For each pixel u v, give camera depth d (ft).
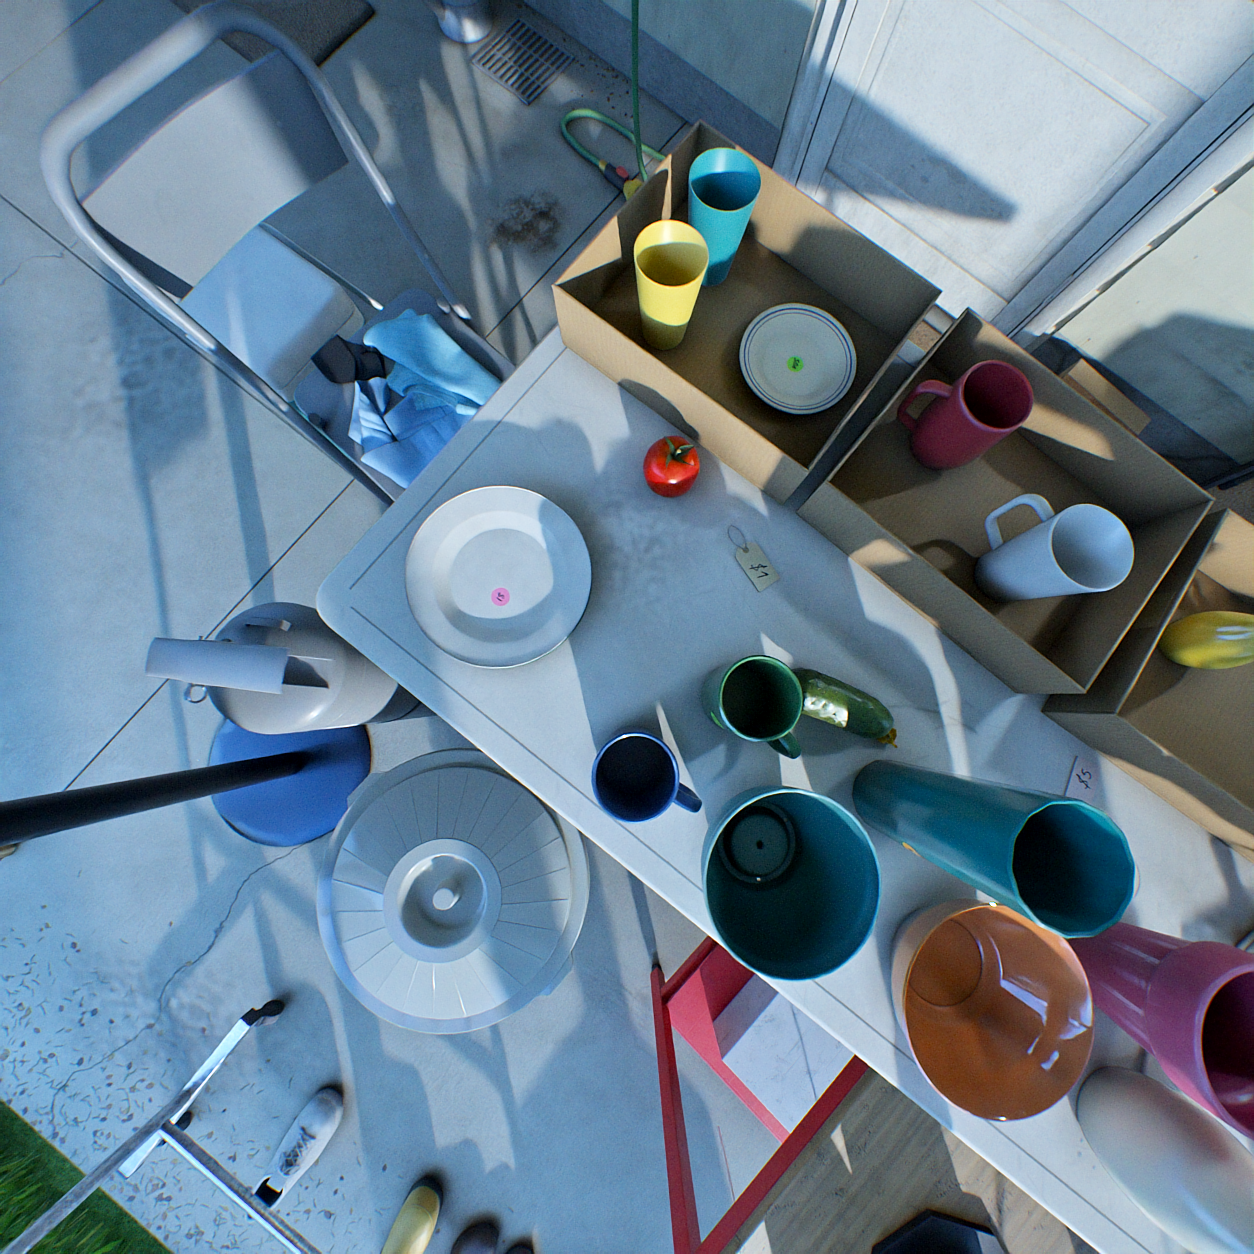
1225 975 1.138
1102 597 1.582
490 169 4.516
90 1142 3.392
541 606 1.537
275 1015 3.441
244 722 1.905
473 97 4.604
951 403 1.442
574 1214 3.486
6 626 3.794
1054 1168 1.446
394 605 1.556
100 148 4.343
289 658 1.694
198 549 3.943
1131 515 1.682
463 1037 3.594
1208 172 2.942
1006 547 1.506
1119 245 3.444
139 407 4.066
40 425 4.005
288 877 3.670
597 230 4.492
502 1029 3.613
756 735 1.315
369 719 2.443
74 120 1.557
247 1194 2.951
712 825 1.268
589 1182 3.517
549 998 3.656
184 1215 3.366
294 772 3.699
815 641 1.612
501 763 1.516
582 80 4.689
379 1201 3.436
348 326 3.208
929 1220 1.672
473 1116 3.532
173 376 4.114
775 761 1.555
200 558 3.935
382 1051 3.555
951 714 1.604
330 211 4.380
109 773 3.698
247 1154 3.431
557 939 2.242
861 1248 1.677
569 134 4.535
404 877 2.136
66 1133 3.392
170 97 4.442
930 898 1.526
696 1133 3.592
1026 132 3.272
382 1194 3.442
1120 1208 1.441
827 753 1.567
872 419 1.594
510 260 4.409
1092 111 3.020
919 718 1.597
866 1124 1.727
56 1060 3.444
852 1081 1.806
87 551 3.897
